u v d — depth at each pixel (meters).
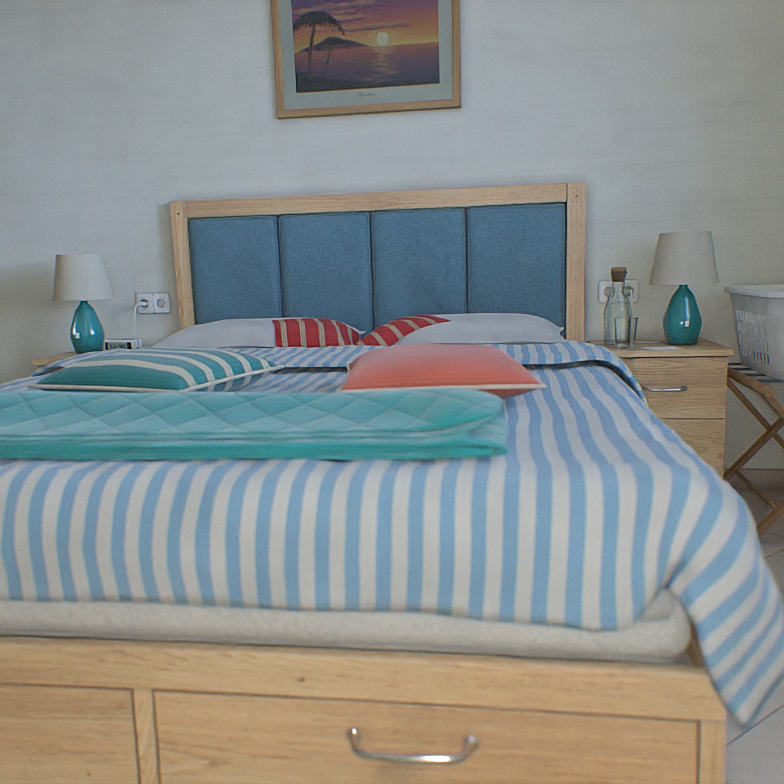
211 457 1.111
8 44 3.034
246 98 2.932
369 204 2.881
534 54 2.755
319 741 1.051
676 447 1.076
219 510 0.997
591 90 2.747
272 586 1.001
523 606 0.952
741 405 2.855
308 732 1.051
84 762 1.113
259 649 1.050
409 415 1.184
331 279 2.937
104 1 2.950
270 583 1.000
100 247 3.121
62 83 3.028
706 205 2.756
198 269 3.005
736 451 2.886
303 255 2.927
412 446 1.071
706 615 0.881
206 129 2.975
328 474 1.019
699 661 0.998
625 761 0.990
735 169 2.722
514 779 1.018
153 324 3.144
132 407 1.284
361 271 2.914
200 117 2.970
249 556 0.998
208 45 2.920
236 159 2.977
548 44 2.742
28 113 3.069
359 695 1.028
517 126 2.804
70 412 1.289
